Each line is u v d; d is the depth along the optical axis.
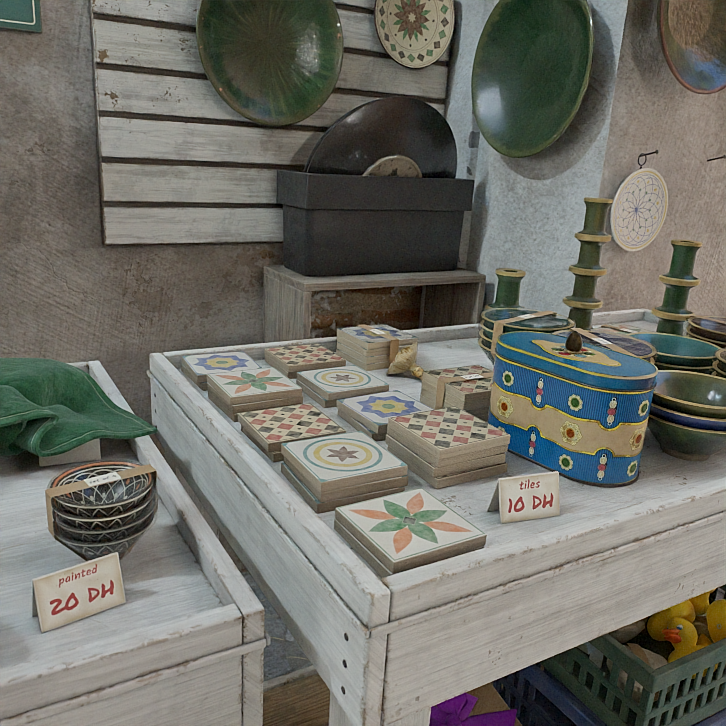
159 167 1.498
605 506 0.687
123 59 1.404
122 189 1.474
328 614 0.556
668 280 1.239
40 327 1.514
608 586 0.637
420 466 0.718
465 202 1.700
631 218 1.510
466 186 1.688
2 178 1.399
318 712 1.221
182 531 0.666
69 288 1.521
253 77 1.527
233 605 0.536
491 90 1.644
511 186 1.680
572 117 1.407
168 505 0.706
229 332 1.736
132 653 0.488
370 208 1.574
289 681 1.286
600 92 1.433
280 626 1.761
